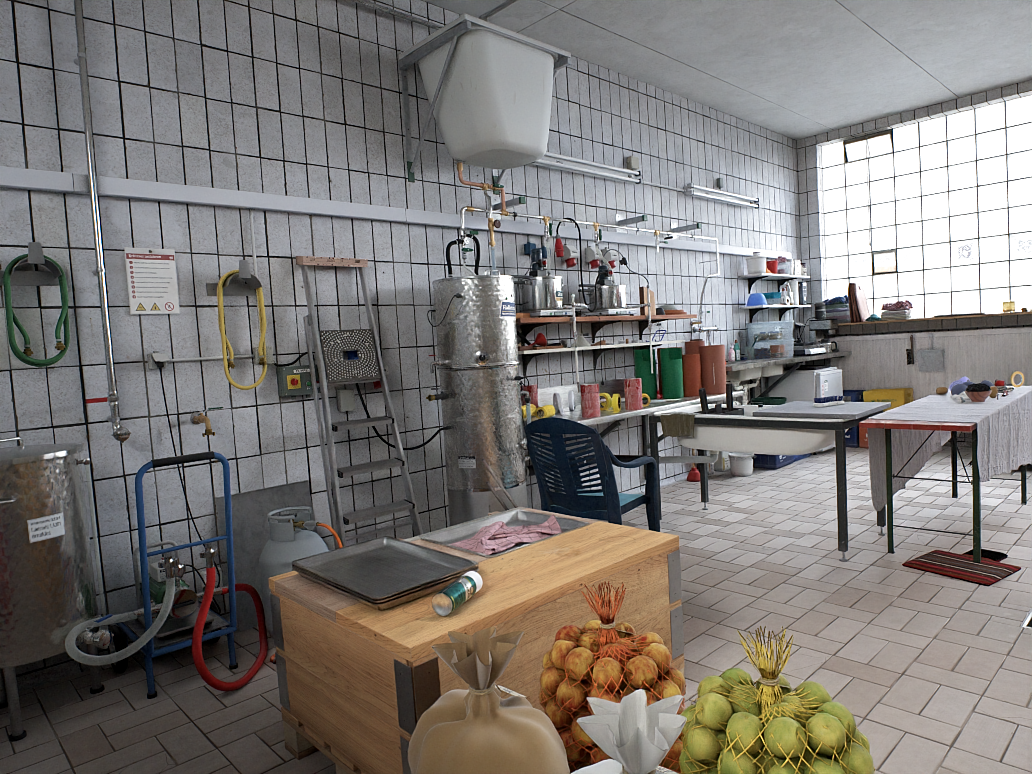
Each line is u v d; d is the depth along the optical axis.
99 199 2.921
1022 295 6.332
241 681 2.620
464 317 3.749
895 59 5.422
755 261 6.595
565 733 1.512
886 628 2.799
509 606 1.804
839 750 1.164
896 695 2.283
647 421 5.615
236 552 3.272
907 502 4.751
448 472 3.931
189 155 3.177
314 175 3.616
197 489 3.213
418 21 3.967
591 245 5.178
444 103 3.829
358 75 3.793
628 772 1.019
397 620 1.753
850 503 4.830
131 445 3.016
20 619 2.311
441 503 4.210
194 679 2.727
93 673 2.647
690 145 6.118
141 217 3.038
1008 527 4.026
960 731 2.055
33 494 2.336
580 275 4.787
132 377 3.018
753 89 5.944
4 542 2.284
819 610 3.027
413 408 4.063
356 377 3.589
